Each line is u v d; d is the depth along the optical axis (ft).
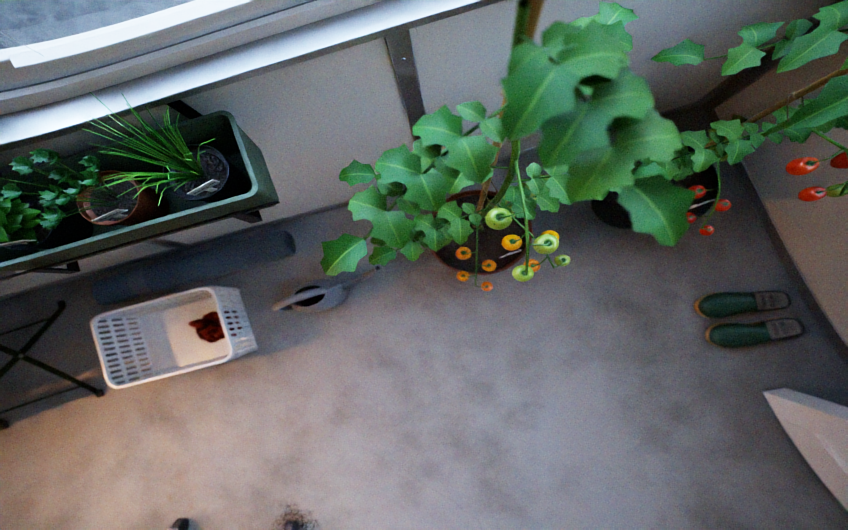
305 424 5.306
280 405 5.362
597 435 4.942
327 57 2.401
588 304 5.091
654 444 4.869
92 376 5.660
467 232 2.803
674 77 4.053
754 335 4.628
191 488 5.378
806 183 4.262
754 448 4.764
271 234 5.238
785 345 4.827
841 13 2.045
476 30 2.504
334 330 5.381
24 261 2.583
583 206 5.206
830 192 2.849
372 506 5.129
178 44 2.116
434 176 1.410
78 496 5.519
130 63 2.133
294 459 5.279
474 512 5.002
